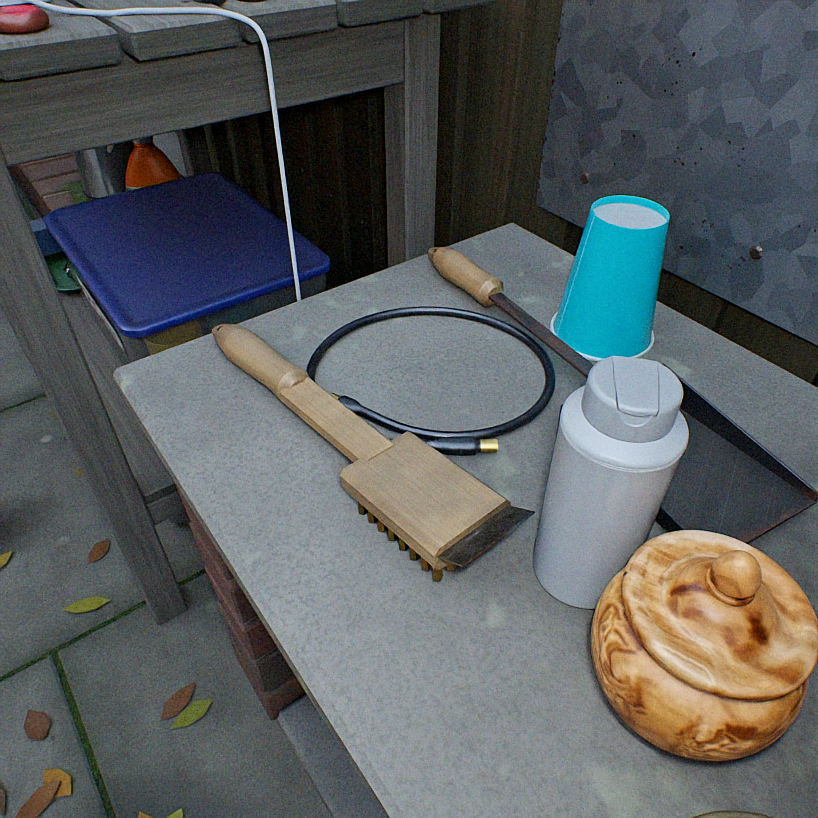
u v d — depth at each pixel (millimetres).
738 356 559
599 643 306
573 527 338
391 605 382
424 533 367
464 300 624
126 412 893
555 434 488
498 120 742
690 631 274
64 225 941
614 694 298
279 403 514
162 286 819
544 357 546
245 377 538
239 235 920
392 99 714
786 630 277
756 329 592
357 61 641
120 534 784
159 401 515
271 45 584
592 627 320
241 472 459
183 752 794
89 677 863
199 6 524
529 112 712
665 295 658
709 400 517
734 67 490
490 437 482
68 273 1119
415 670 353
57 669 874
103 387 932
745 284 551
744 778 313
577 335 553
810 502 427
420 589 390
